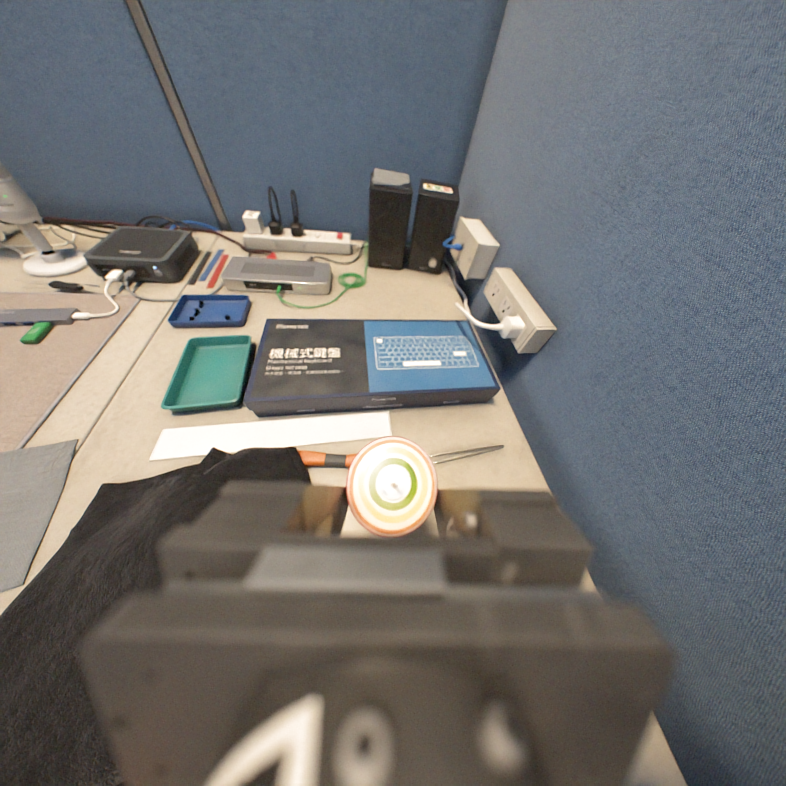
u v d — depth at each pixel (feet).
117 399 1.057
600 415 0.926
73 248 1.569
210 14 1.288
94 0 1.215
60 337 1.196
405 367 1.182
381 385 1.099
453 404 1.260
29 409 0.977
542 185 1.165
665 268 0.720
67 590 0.636
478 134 1.713
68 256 1.532
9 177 1.218
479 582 0.191
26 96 1.413
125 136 1.588
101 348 1.192
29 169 1.647
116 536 0.720
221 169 1.780
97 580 0.639
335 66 1.479
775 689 0.552
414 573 0.167
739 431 0.591
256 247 1.888
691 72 0.652
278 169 1.823
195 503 0.778
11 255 1.516
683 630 0.707
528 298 1.229
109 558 0.669
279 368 1.083
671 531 0.727
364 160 1.850
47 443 0.921
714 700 0.649
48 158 1.618
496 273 1.369
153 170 1.734
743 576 0.593
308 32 1.372
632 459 0.823
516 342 1.221
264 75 1.470
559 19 1.044
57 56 1.324
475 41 1.477
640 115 0.769
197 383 1.145
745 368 0.579
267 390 1.009
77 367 1.112
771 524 0.550
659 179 0.727
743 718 0.600
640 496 0.804
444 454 1.085
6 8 1.200
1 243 1.571
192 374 1.170
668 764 0.654
